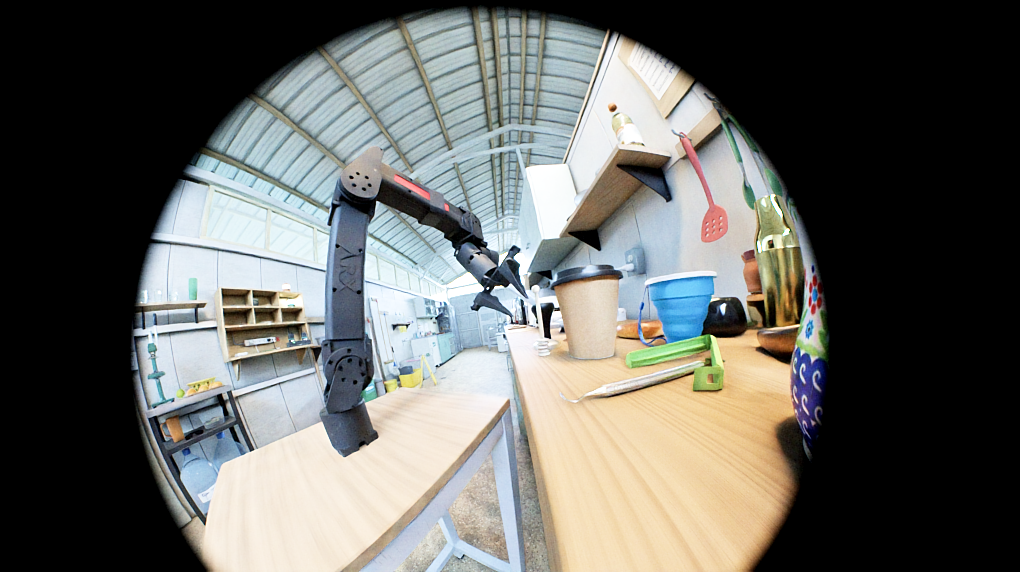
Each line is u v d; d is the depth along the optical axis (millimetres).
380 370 3035
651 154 290
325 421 178
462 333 8171
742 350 109
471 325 8050
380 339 3152
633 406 89
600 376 145
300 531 80
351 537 86
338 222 176
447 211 314
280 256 1384
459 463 174
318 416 1798
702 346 130
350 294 197
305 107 650
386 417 286
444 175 2558
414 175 2177
